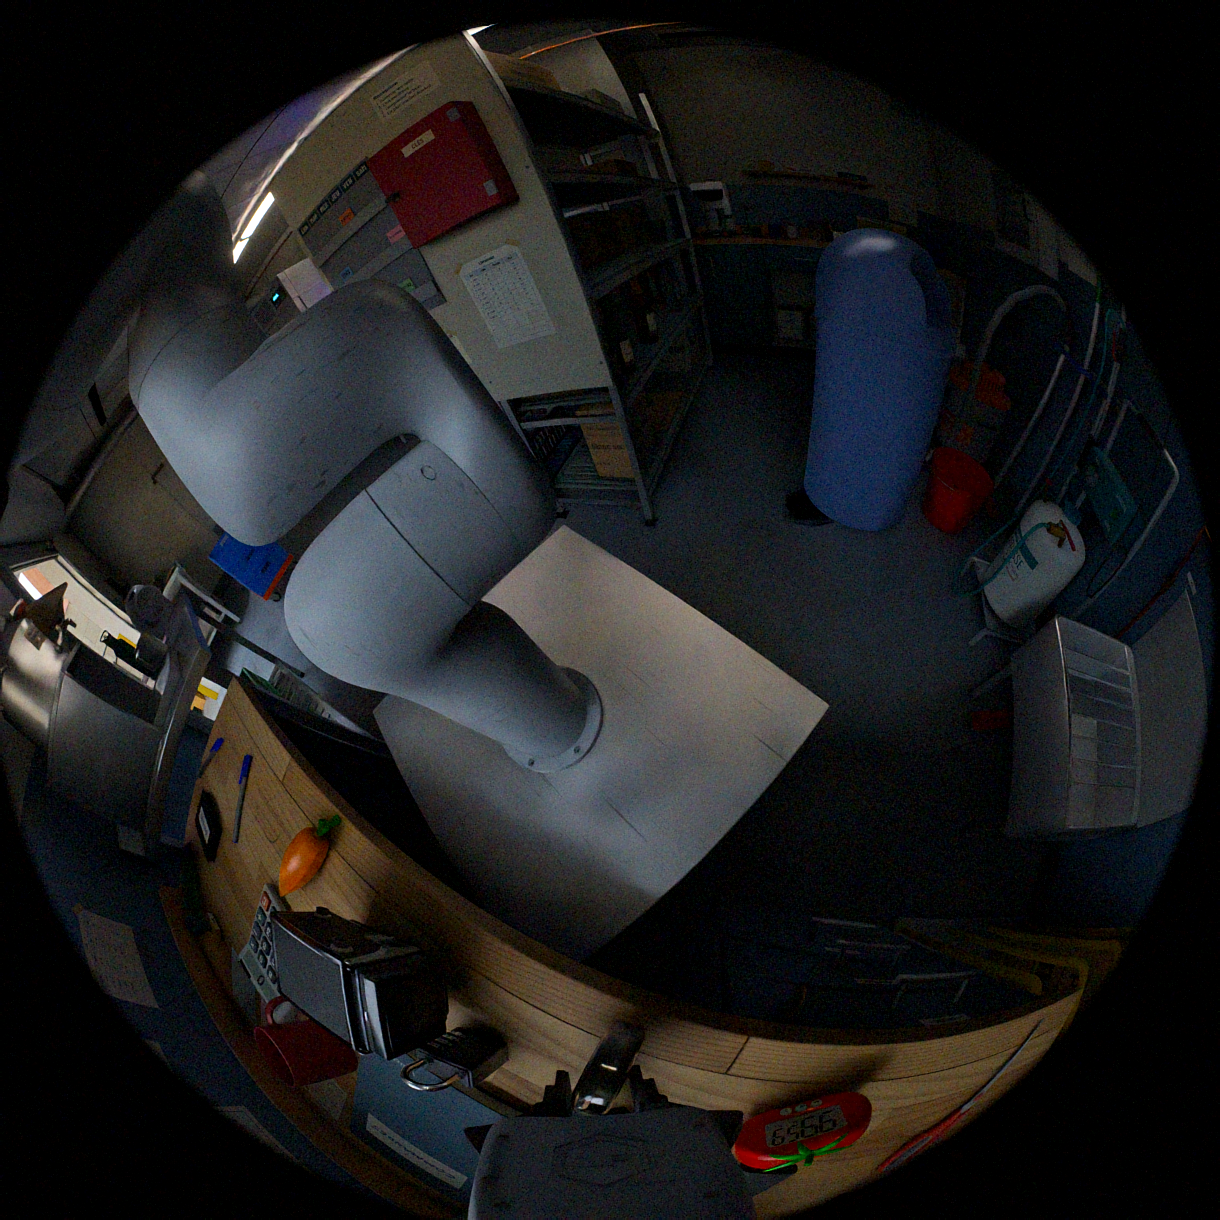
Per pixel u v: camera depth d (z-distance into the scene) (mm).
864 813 774
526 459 173
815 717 336
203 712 2021
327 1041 144
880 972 266
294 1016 172
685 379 1713
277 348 90
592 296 714
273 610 2196
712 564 1286
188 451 84
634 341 1261
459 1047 147
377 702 1419
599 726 390
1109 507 249
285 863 247
